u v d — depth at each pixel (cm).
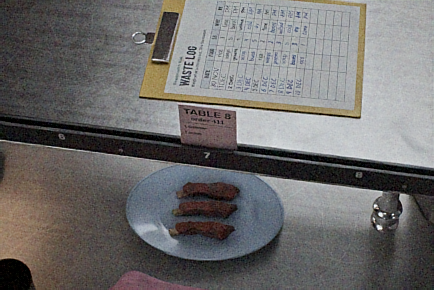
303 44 129.1
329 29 130.8
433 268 152.0
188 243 155.3
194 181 163.1
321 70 126.0
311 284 150.8
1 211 161.1
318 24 131.5
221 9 133.8
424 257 153.3
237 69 126.4
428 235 156.0
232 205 157.6
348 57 127.4
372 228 157.2
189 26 131.8
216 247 154.5
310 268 152.7
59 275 152.9
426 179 113.6
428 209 155.2
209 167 120.0
